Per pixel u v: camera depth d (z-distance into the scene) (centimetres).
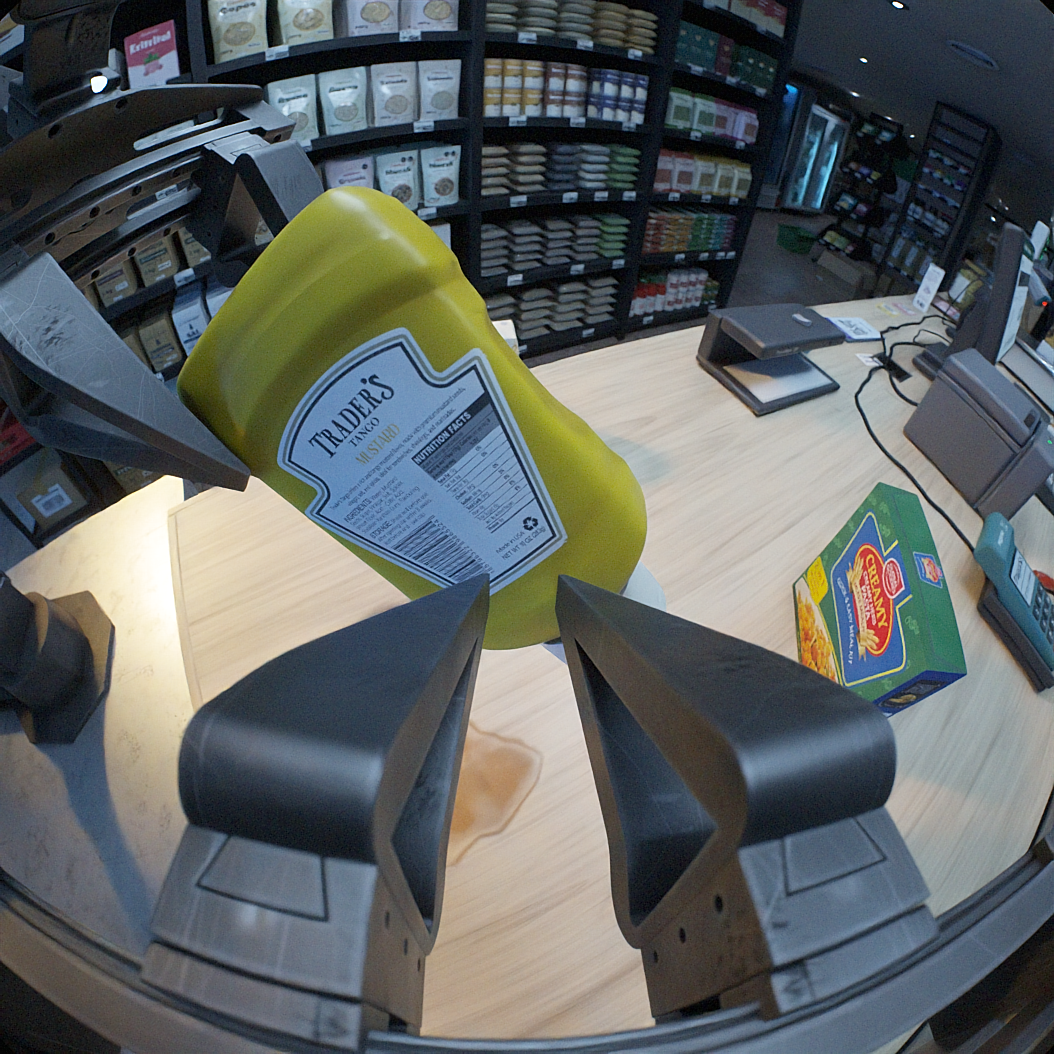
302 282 7.3
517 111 119.0
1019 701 27.6
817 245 433.8
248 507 36.9
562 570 11.6
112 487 135.4
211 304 117.1
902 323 76.7
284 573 33.3
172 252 98.4
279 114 10.8
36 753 30.0
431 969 18.4
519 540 11.1
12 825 23.5
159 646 41.2
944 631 18.4
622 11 96.4
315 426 9.1
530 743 27.4
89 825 27.6
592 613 8.0
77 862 24.5
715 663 5.4
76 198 5.9
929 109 217.7
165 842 29.2
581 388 48.4
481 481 10.3
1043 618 28.0
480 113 111.6
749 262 340.2
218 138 9.0
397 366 8.7
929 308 90.7
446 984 17.9
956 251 264.8
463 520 10.7
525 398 9.7
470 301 9.0
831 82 326.8
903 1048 44.4
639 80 123.9
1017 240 31.9
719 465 42.8
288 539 35.2
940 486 44.6
